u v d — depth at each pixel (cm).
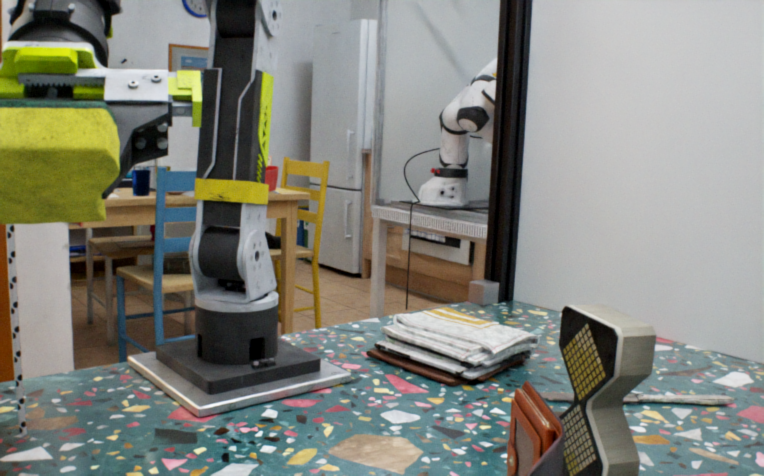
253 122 73.3
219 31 75.1
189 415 68.7
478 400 76.2
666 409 74.8
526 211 120.7
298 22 553.9
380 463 60.6
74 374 78.0
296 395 75.5
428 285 450.6
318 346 93.1
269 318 77.9
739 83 91.3
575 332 57.4
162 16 485.3
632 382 54.1
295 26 552.7
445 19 308.7
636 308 105.8
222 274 75.3
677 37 97.5
